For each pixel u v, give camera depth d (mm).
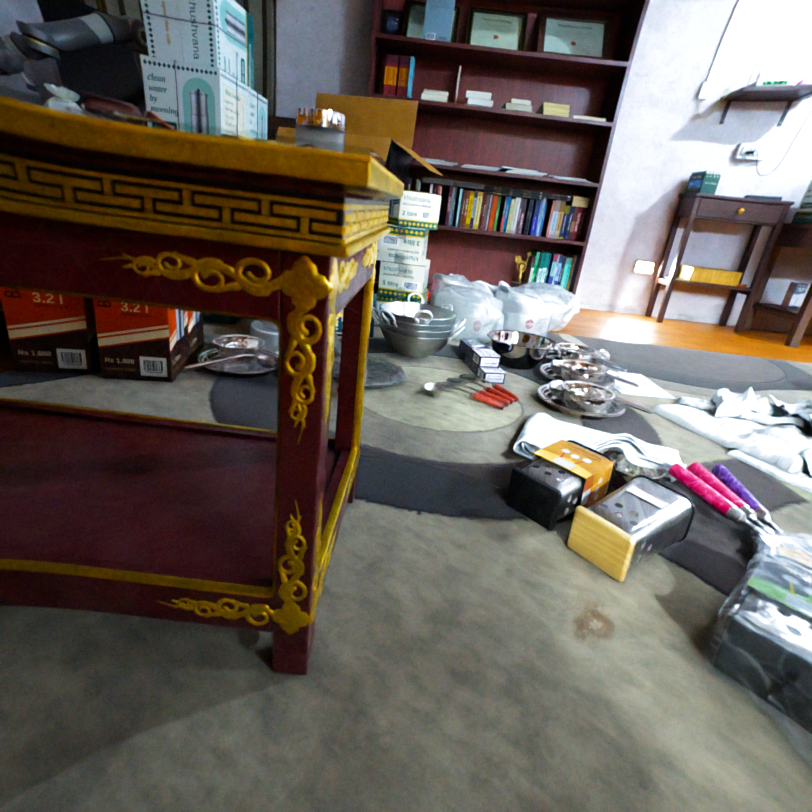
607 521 882
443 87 3270
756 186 3424
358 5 3154
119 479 793
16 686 593
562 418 1571
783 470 1363
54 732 551
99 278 466
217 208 428
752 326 3755
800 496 1263
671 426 1617
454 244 3611
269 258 453
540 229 3358
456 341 2347
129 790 508
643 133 3335
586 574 883
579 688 665
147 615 611
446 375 1844
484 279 3690
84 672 609
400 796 521
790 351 3078
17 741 547
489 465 1217
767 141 3333
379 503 1008
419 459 1203
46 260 462
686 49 3174
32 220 450
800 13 3133
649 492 976
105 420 970
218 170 405
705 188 3223
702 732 634
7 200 429
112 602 606
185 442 927
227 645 662
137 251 456
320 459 530
